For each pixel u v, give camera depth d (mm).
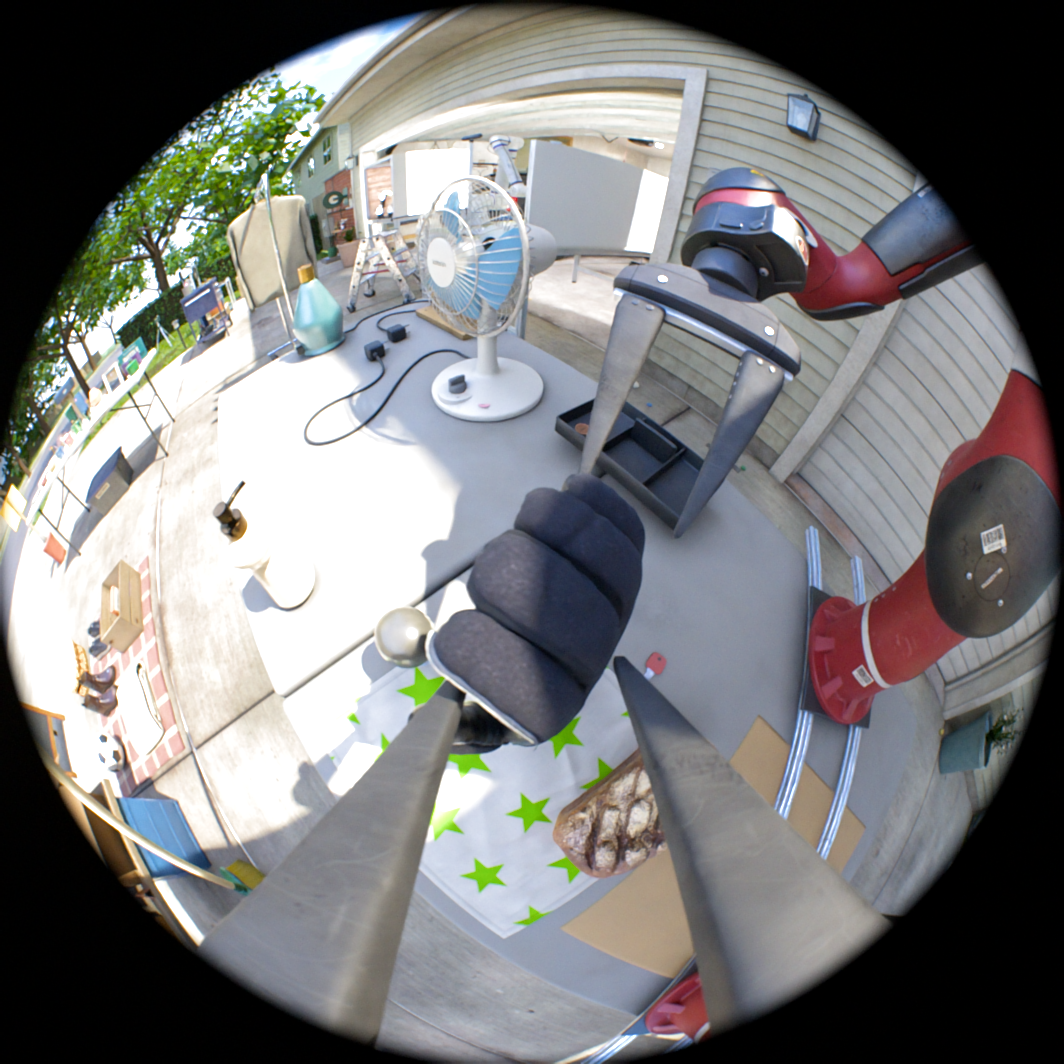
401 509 450
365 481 473
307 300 559
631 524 134
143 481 1334
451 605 386
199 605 999
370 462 493
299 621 354
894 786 206
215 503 1285
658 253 1337
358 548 414
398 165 1696
